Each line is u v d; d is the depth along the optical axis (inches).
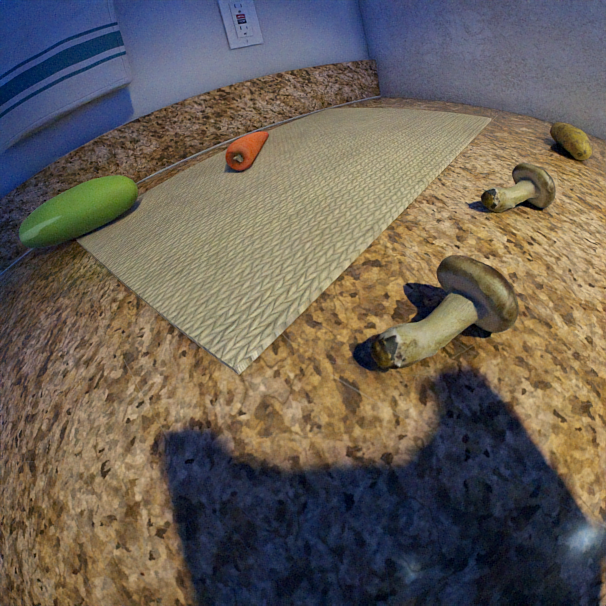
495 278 3.76
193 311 6.28
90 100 12.37
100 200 10.74
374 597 2.28
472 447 3.35
